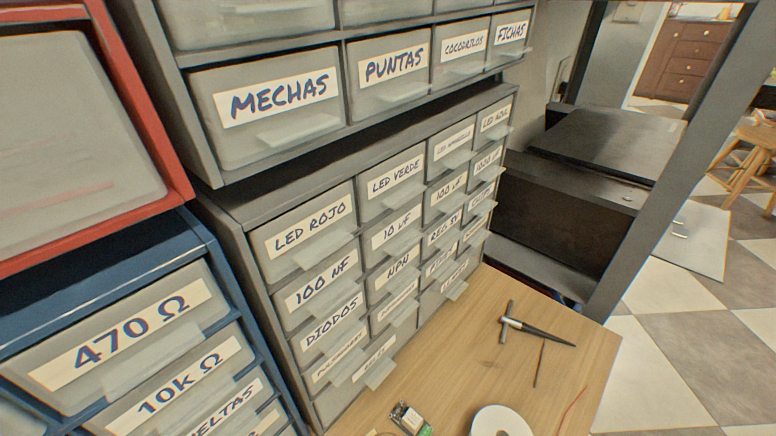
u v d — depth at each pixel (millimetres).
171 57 124
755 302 1427
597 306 481
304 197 202
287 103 169
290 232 206
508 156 583
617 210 456
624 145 581
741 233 1797
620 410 1091
